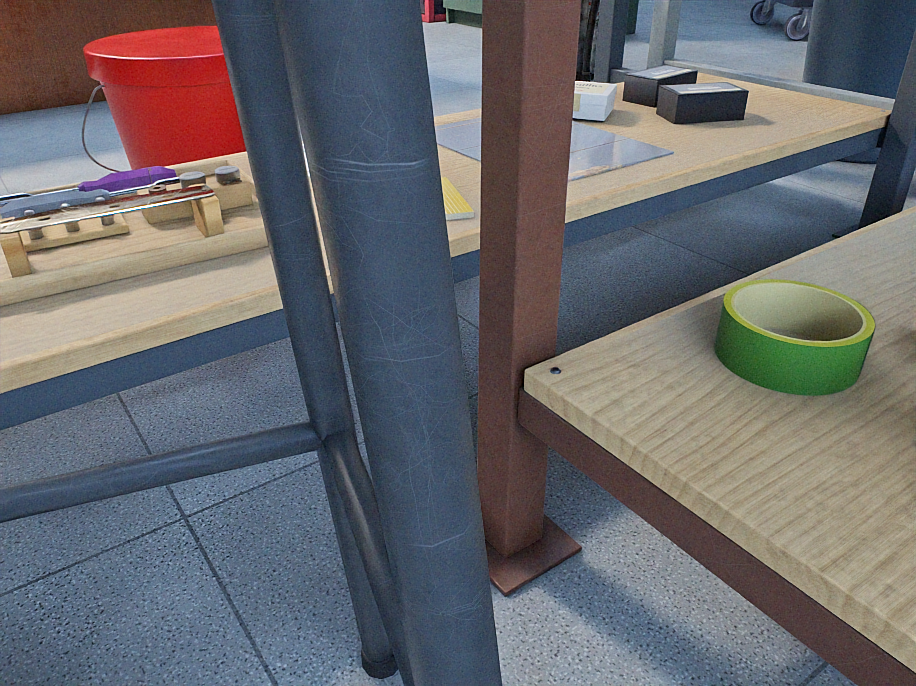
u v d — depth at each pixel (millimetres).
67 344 522
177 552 601
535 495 571
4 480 678
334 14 101
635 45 2657
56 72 1887
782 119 1034
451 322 130
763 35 2825
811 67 1462
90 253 643
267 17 256
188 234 678
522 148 417
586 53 1596
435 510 143
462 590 154
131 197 643
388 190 113
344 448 358
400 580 157
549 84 409
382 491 146
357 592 450
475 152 901
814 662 510
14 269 583
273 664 512
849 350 447
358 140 109
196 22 2029
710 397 460
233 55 261
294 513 638
